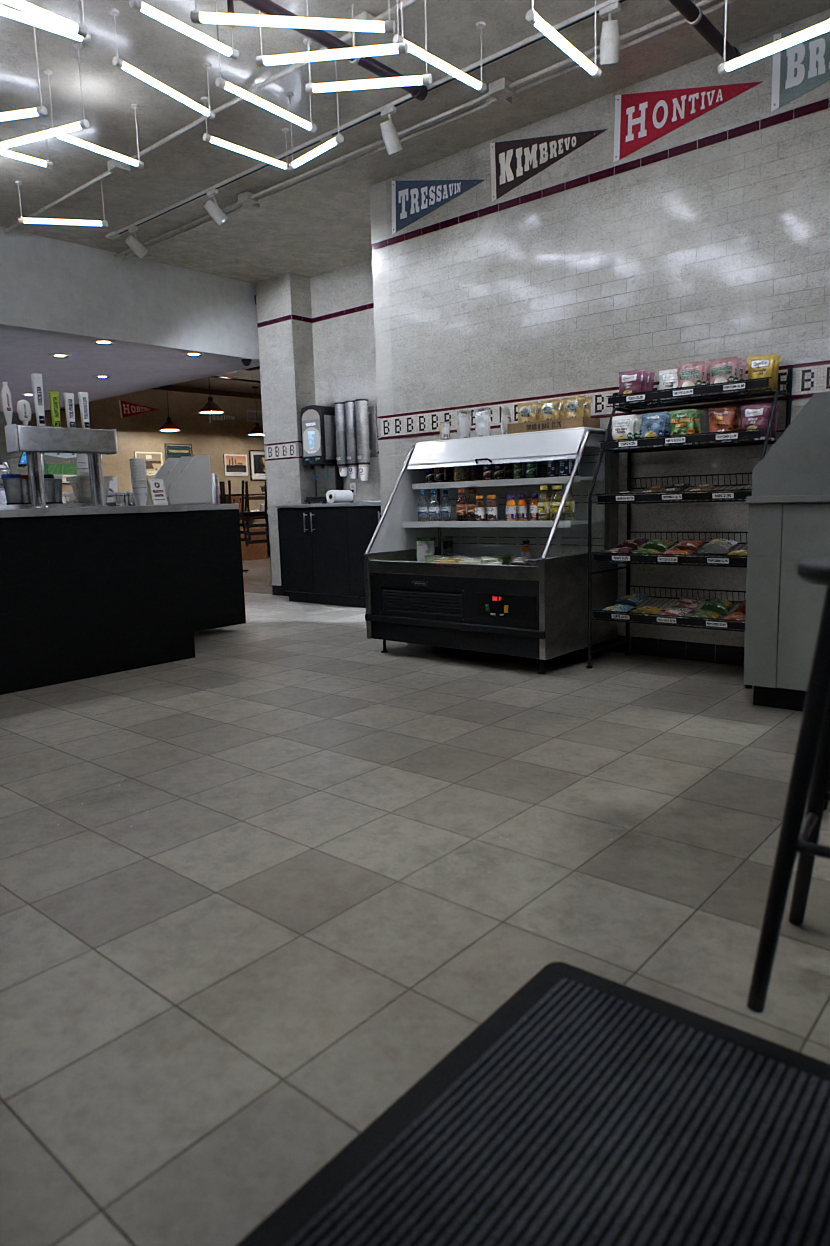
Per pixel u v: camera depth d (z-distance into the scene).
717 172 3.941
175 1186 1.080
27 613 4.094
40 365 7.749
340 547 6.901
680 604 4.081
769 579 3.238
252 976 1.556
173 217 5.858
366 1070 1.289
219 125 4.464
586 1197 1.036
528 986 1.493
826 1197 1.026
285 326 7.461
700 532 4.171
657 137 4.104
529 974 1.535
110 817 2.381
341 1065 1.303
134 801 2.505
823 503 3.072
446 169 4.971
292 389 7.511
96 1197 1.067
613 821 2.241
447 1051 1.328
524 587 4.058
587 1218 1.006
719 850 2.040
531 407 4.538
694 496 3.816
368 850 2.102
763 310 3.886
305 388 7.578
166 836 2.231
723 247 3.968
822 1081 1.226
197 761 2.879
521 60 3.892
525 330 4.756
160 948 1.665
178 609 4.758
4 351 7.023
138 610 4.562
